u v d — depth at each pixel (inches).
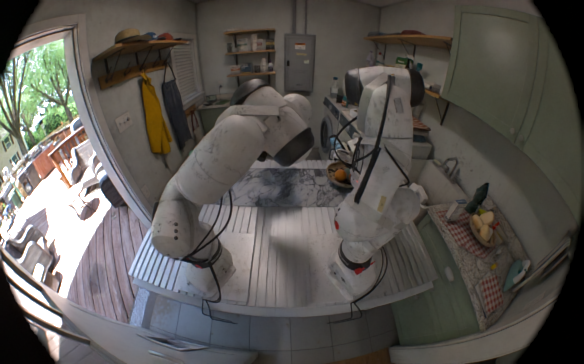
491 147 23.79
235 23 65.97
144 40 25.72
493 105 16.28
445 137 41.67
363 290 18.63
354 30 68.87
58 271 24.06
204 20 62.39
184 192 11.80
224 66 80.62
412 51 48.66
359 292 18.68
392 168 11.73
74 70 14.32
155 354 7.30
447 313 16.58
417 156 47.70
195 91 80.88
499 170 21.39
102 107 25.41
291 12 63.86
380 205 12.31
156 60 40.65
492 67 13.49
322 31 70.44
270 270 23.02
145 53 36.49
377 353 26.92
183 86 68.30
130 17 23.46
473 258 17.35
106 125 27.45
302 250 26.25
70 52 11.23
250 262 23.57
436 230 26.68
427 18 33.40
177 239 11.34
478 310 9.71
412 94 11.96
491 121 17.54
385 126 11.24
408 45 49.75
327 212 32.59
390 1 46.02
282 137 12.73
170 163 60.94
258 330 35.97
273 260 24.36
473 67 18.65
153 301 36.82
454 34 19.84
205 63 78.19
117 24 20.25
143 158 44.51
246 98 12.32
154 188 50.23
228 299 18.70
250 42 73.49
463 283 15.99
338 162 41.76
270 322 38.22
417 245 24.56
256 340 33.37
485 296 10.38
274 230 28.82
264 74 76.94
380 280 19.39
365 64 80.98
